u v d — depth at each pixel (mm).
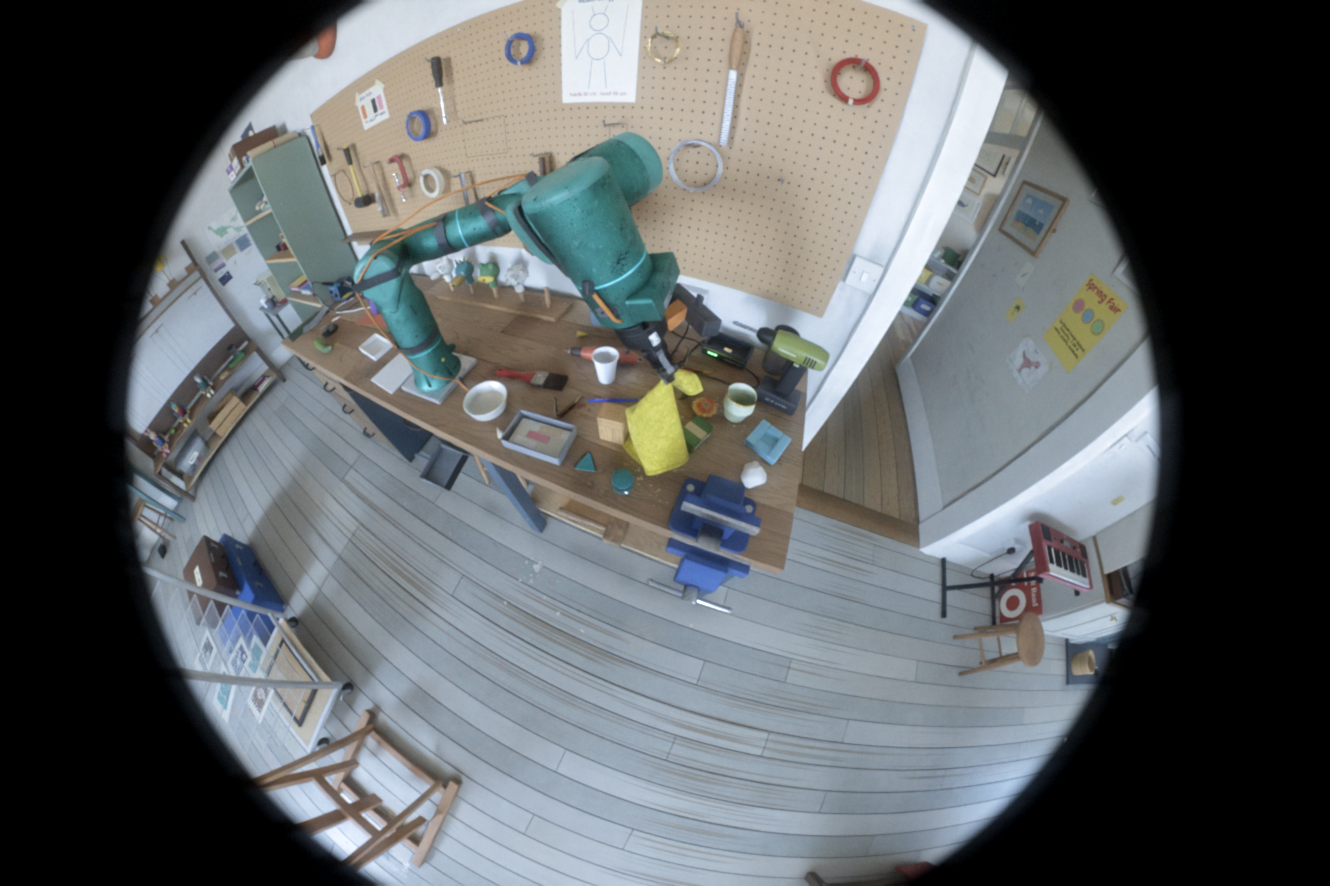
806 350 683
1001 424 1093
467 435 758
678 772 919
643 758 956
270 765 511
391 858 458
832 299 784
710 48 388
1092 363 539
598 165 237
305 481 1545
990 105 218
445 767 830
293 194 805
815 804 774
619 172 324
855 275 679
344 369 900
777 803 803
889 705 1010
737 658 1213
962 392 1473
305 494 1493
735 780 887
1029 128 578
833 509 1636
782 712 1059
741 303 922
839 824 687
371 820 559
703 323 422
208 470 1448
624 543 1296
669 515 665
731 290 901
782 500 691
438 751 868
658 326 424
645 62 449
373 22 321
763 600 1365
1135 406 327
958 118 280
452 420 783
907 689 1041
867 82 327
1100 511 622
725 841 709
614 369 837
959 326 1571
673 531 642
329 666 969
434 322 737
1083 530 742
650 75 473
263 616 913
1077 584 632
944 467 1513
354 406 1303
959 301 1581
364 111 607
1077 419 602
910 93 308
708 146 560
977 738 774
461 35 408
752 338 1003
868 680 1101
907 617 1263
